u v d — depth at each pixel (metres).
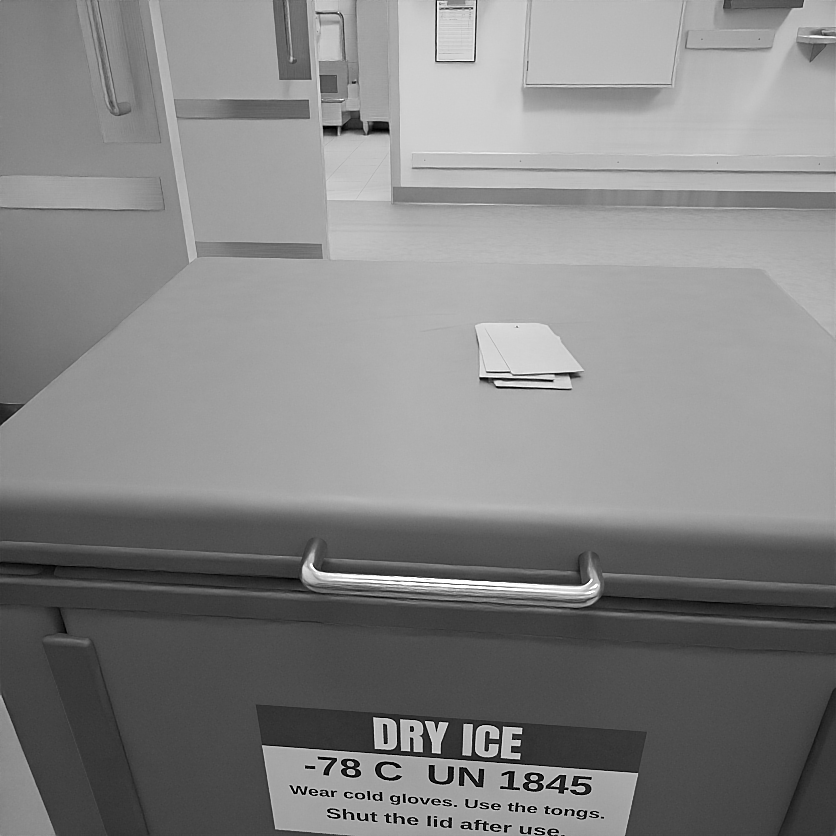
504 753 0.590
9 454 0.554
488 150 4.462
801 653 0.514
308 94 2.532
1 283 1.533
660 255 3.671
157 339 0.743
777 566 0.481
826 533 0.472
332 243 3.891
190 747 0.622
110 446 0.563
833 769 0.558
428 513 0.493
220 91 2.553
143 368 0.684
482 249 3.780
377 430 0.581
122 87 1.327
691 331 0.753
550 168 4.454
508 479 0.520
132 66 1.309
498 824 0.634
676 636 0.513
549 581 0.498
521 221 4.261
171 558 0.518
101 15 1.274
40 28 1.293
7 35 1.303
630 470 0.530
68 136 1.378
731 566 0.484
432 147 4.482
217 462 0.542
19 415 0.606
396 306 0.820
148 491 0.512
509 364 0.670
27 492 0.515
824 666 0.518
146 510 0.507
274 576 0.518
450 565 0.503
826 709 0.536
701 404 0.616
